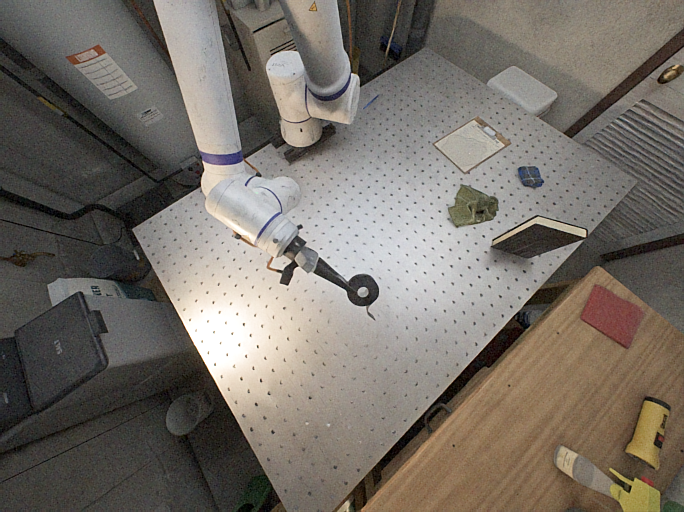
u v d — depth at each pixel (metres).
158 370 1.040
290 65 0.745
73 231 1.672
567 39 1.208
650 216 1.375
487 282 0.815
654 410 0.635
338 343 0.759
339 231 0.898
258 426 0.686
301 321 0.786
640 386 0.686
